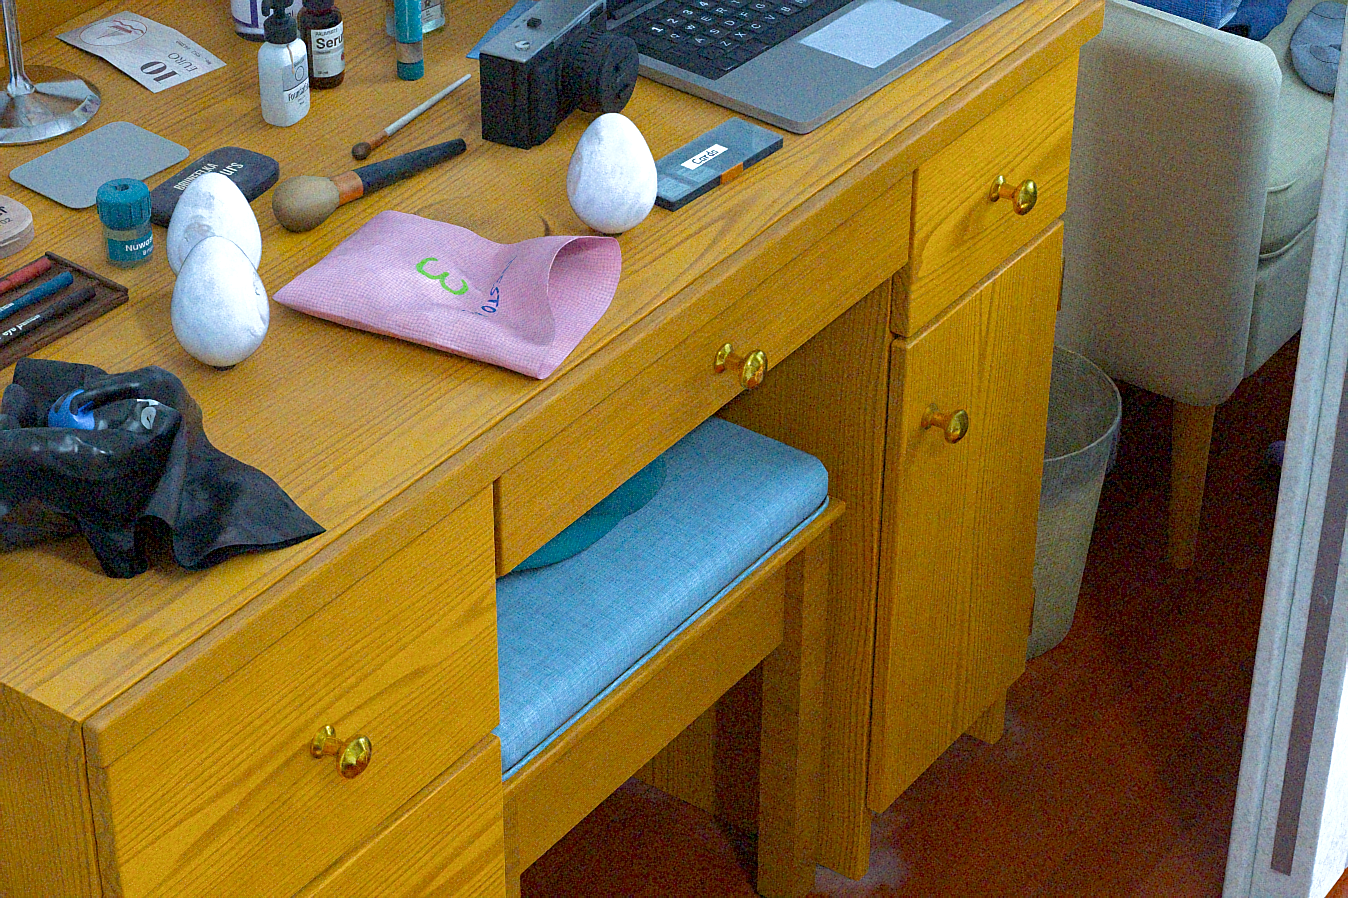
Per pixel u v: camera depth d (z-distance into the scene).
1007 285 2.479
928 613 2.567
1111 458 3.229
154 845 1.765
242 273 1.921
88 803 1.731
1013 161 2.410
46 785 1.745
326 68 2.271
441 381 1.956
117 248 2.056
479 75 2.306
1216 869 2.700
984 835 2.735
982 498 2.580
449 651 1.960
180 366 1.968
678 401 2.097
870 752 2.599
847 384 2.417
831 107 2.242
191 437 1.875
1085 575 3.058
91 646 1.727
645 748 2.359
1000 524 2.631
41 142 2.212
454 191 2.159
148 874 1.770
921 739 2.645
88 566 1.789
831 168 2.191
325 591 1.801
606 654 2.217
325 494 1.851
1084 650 2.957
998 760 2.820
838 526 2.495
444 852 2.039
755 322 2.150
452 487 1.876
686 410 2.110
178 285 1.926
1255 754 2.541
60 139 2.218
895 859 2.707
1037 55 2.354
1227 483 3.193
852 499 2.472
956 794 2.781
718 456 2.410
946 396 2.453
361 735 1.858
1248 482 3.194
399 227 2.073
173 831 1.776
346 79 2.299
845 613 2.537
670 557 2.301
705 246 2.099
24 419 1.820
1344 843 2.643
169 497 1.752
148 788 1.742
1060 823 2.749
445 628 1.947
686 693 2.385
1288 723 2.524
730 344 2.126
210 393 1.942
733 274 2.076
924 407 2.426
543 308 1.977
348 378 1.958
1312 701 2.496
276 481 1.862
